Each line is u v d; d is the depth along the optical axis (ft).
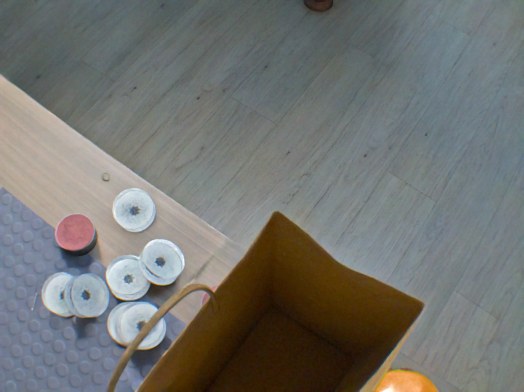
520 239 5.467
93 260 2.334
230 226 5.560
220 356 1.887
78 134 2.607
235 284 1.385
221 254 2.360
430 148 5.914
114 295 2.271
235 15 6.694
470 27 6.664
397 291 1.240
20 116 2.659
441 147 5.919
